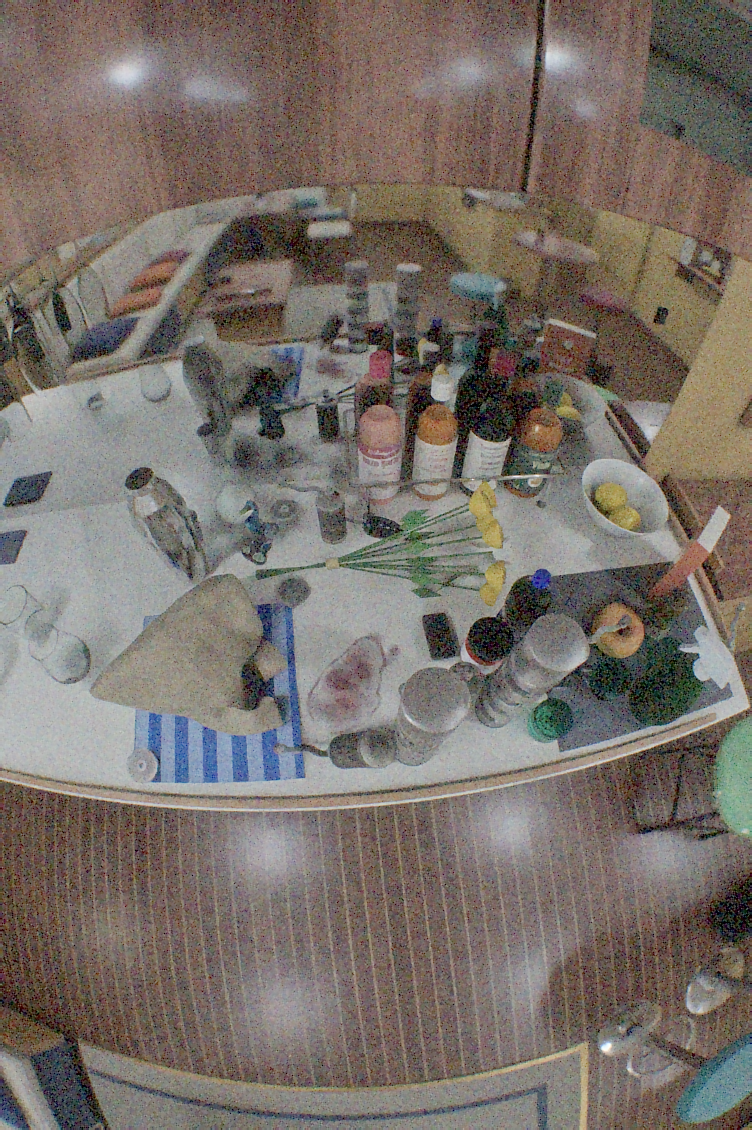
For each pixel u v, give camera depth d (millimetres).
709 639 432
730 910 818
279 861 1163
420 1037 771
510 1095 554
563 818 1226
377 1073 672
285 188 197
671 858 1076
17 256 181
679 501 896
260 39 111
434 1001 862
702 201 186
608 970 855
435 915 1057
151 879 1078
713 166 159
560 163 184
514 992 859
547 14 93
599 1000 782
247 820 1239
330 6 97
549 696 600
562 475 742
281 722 572
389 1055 725
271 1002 847
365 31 114
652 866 1073
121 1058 559
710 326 584
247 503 662
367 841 1212
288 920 1041
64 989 710
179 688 518
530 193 204
